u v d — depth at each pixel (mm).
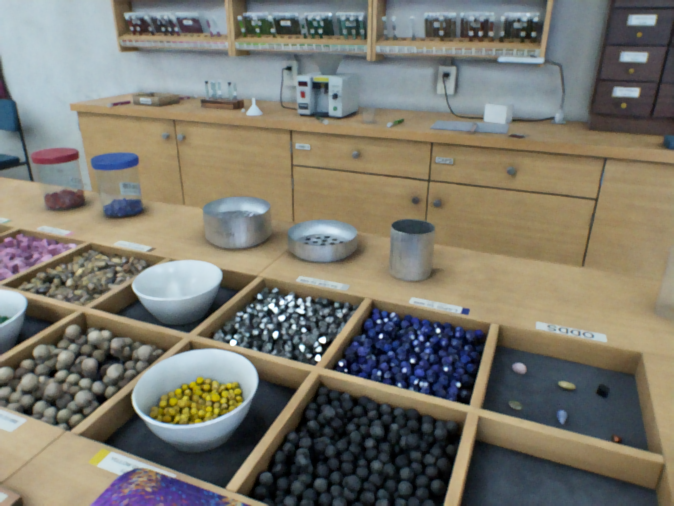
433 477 526
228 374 648
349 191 2289
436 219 2183
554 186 1958
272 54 2707
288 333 755
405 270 873
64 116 3418
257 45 2566
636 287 863
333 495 503
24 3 3197
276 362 673
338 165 2264
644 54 1910
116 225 1110
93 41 3107
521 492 533
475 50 2200
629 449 537
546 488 538
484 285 867
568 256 2033
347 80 2285
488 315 779
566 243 2018
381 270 917
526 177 1985
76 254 999
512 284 870
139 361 692
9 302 788
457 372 677
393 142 2132
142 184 2731
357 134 2159
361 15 2356
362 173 2242
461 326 784
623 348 703
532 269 923
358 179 2251
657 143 1876
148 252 982
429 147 2083
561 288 858
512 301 818
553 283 874
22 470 508
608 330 743
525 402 658
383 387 626
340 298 849
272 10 2603
